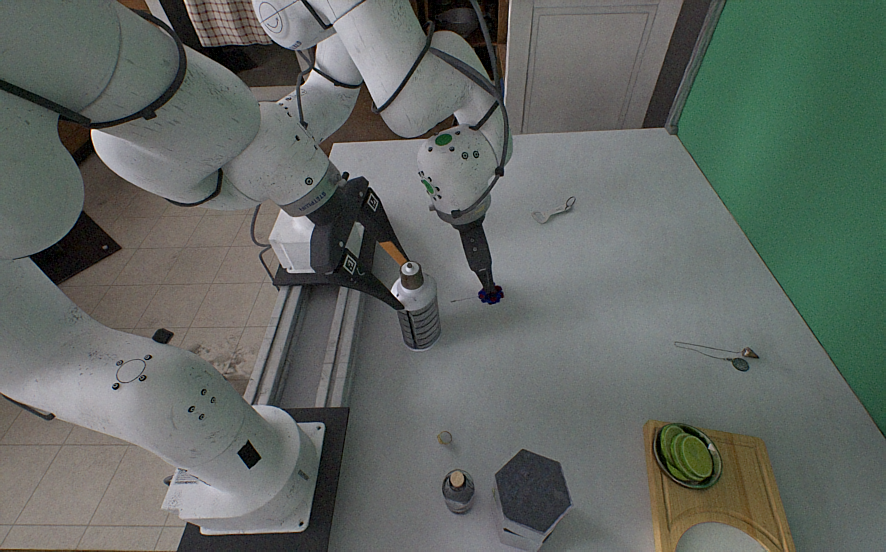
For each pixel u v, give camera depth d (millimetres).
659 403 613
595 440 582
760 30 770
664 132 1089
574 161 1023
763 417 592
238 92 320
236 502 441
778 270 747
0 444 1366
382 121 1757
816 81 655
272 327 688
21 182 197
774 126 745
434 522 526
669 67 1607
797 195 699
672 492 516
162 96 261
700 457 531
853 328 607
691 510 504
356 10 381
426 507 537
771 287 742
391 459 579
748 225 821
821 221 655
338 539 519
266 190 422
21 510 1230
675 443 534
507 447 582
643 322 707
